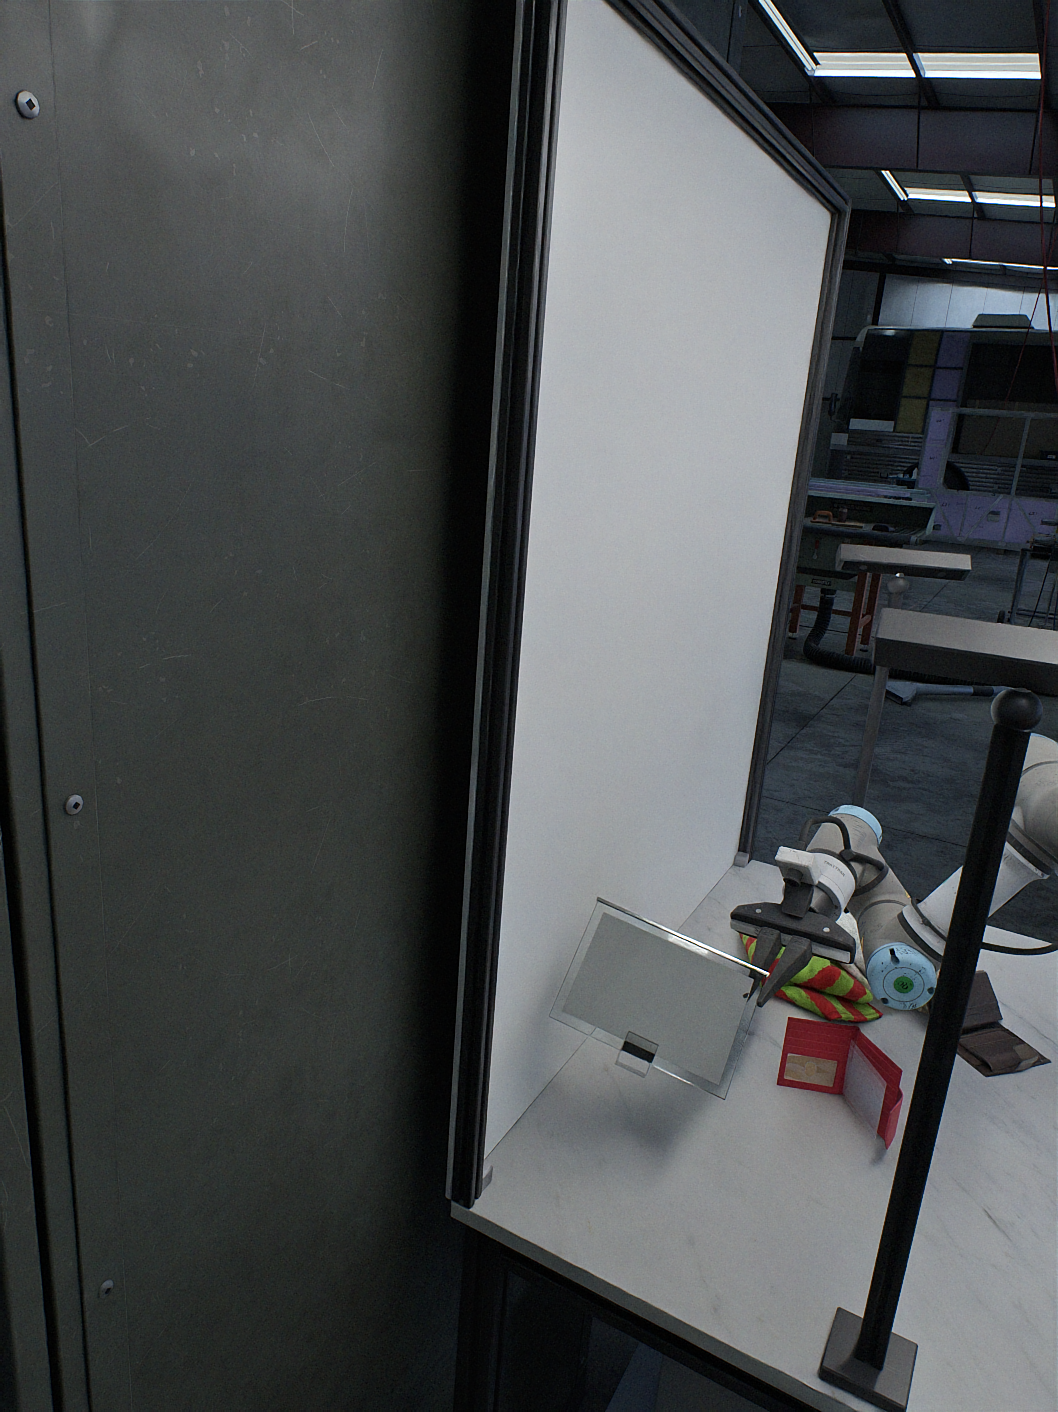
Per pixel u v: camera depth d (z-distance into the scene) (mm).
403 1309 912
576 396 753
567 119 661
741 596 1270
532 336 639
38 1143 499
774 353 1183
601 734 938
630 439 859
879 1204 877
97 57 409
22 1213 499
